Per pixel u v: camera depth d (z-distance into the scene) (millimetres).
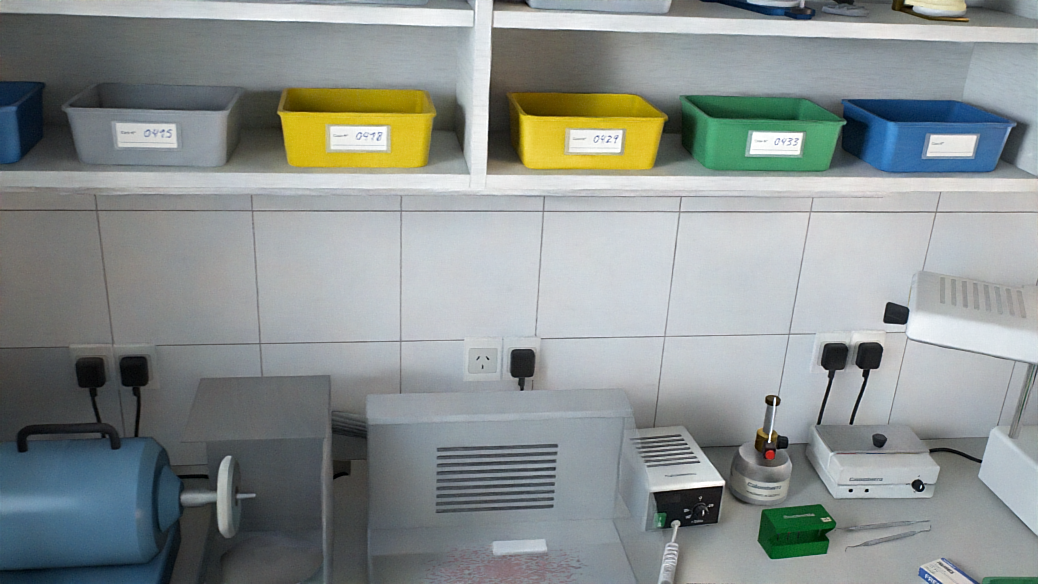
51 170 1065
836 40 1344
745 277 1484
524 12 1070
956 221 1497
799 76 1357
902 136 1205
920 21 1166
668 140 1324
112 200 1304
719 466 1545
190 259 1351
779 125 1178
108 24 1206
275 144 1207
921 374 1600
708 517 1379
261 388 1218
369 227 1369
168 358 1403
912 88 1388
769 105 1299
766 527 1342
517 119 1182
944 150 1218
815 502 1467
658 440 1448
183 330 1390
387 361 1454
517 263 1422
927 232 1497
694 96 1283
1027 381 1422
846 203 1459
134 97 1183
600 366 1509
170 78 1241
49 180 1065
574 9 1097
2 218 1293
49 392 1398
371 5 1054
